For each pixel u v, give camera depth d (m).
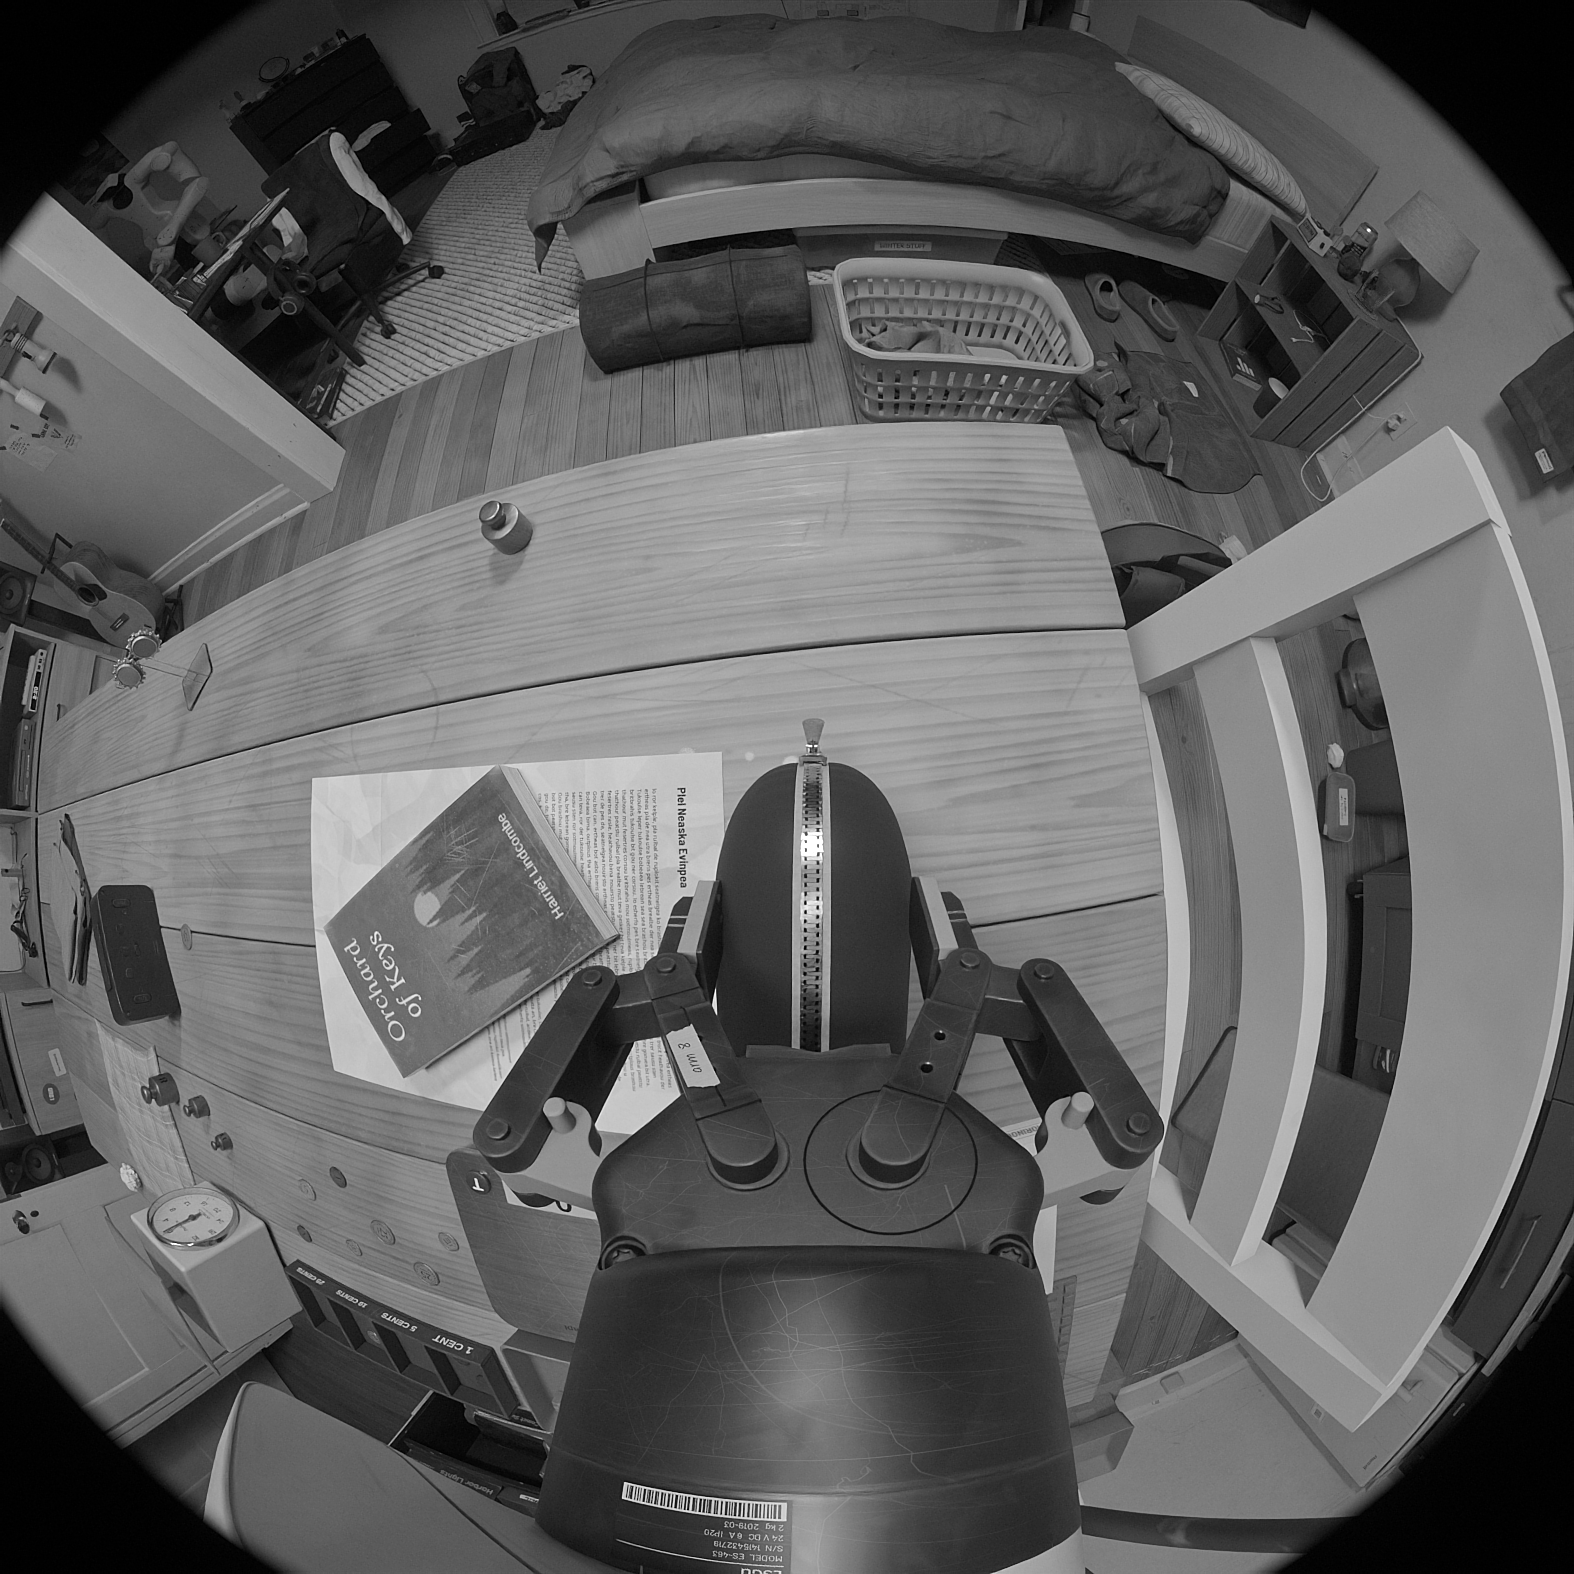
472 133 1.387
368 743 0.304
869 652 0.284
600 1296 0.053
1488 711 0.080
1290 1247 0.687
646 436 1.133
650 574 0.298
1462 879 0.095
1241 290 0.815
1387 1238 0.078
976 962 0.128
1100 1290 0.229
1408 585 0.105
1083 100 0.505
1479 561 0.070
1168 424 0.959
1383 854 0.885
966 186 0.787
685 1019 0.113
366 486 1.206
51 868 0.354
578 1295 0.239
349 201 0.806
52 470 0.471
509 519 0.287
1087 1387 0.213
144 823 0.326
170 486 0.863
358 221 0.867
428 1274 0.260
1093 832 0.266
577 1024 0.117
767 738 0.284
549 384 1.183
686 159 0.705
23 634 0.611
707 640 0.291
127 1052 0.304
